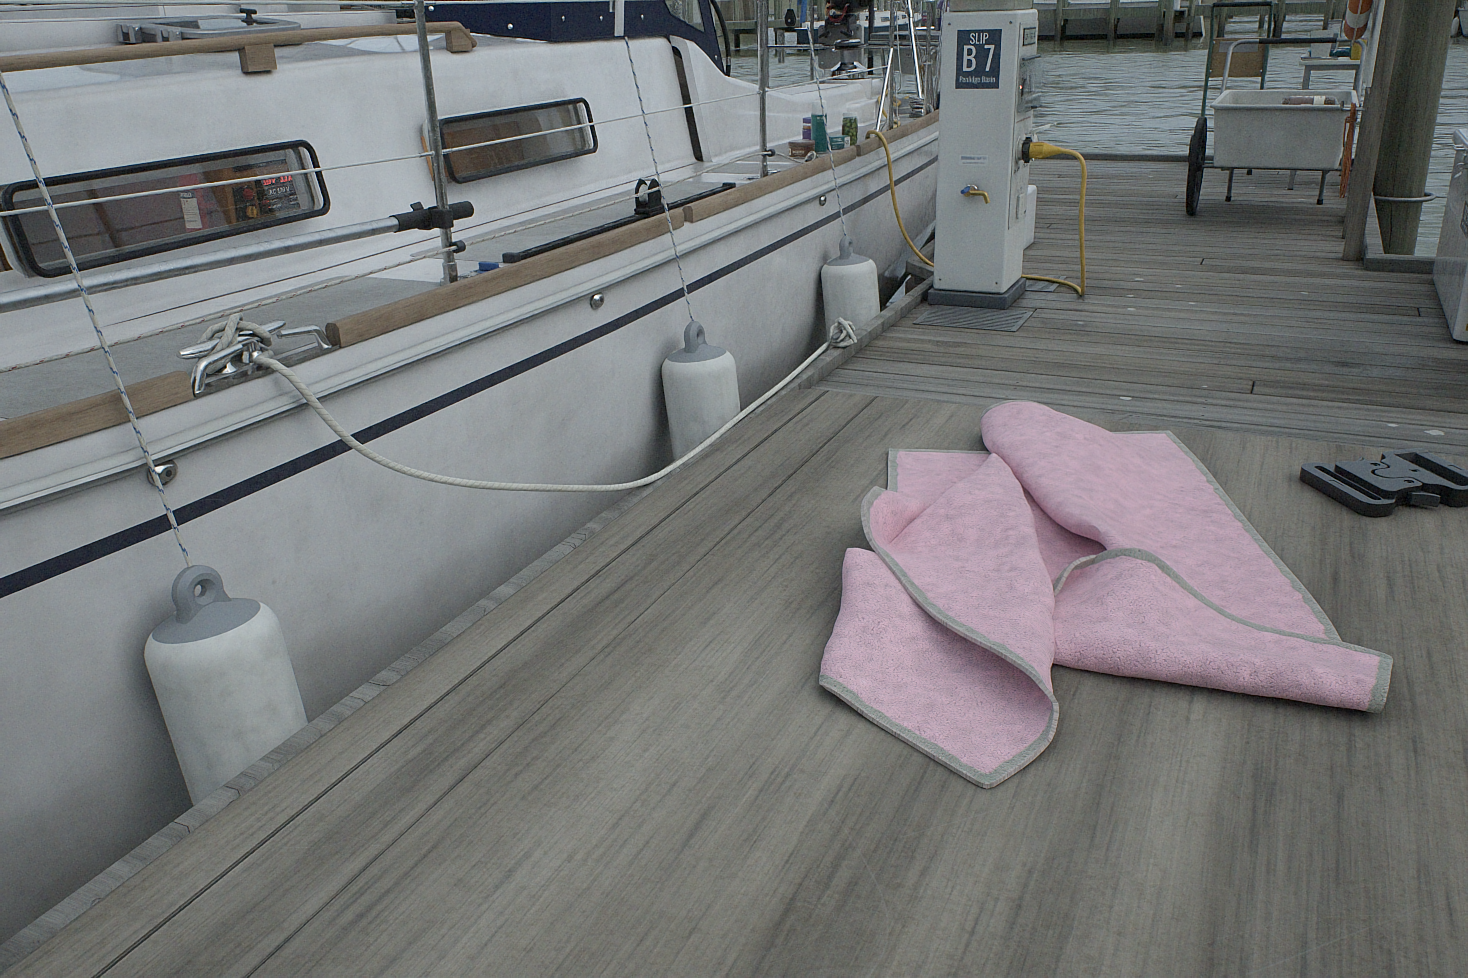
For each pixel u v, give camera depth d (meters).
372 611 2.486
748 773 0.416
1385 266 5.023
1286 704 0.446
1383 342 4.033
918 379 3.790
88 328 2.452
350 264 3.021
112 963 0.340
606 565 0.574
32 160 1.758
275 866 0.377
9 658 1.797
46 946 0.347
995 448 0.670
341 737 0.443
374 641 2.530
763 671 0.479
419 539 2.571
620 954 0.338
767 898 0.357
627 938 0.343
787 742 0.432
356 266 2.994
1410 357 3.860
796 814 0.394
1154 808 0.391
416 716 0.455
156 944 0.347
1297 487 0.639
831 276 4.479
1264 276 5.009
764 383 4.305
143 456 1.900
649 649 0.498
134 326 2.469
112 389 2.044
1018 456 0.642
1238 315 4.417
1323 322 4.291
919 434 0.734
